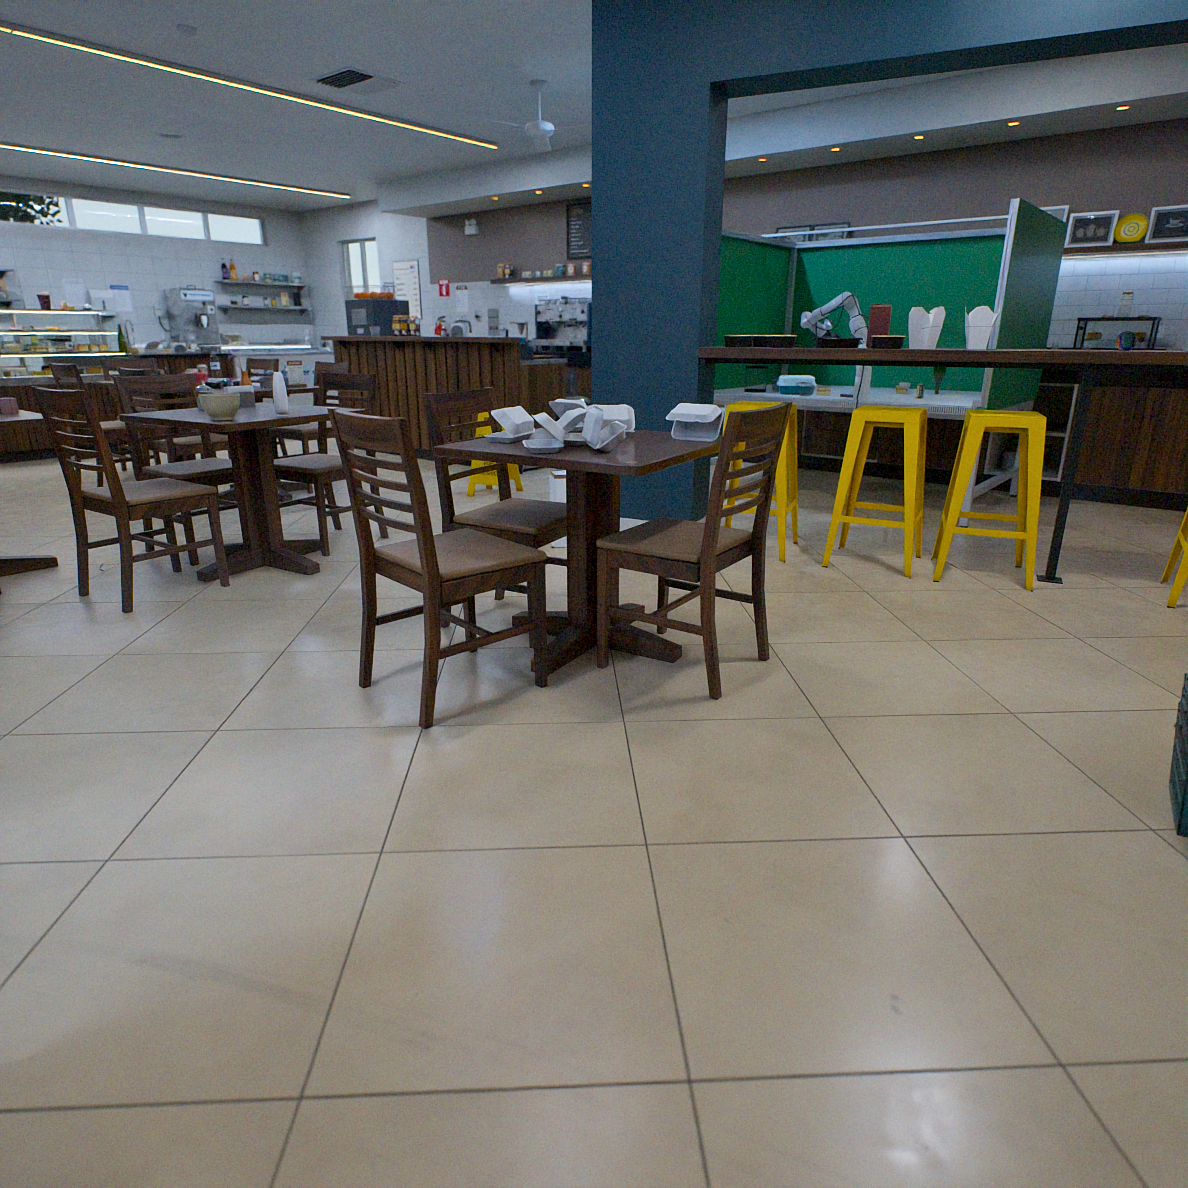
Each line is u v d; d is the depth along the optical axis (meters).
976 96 5.210
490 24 4.387
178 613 3.267
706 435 2.787
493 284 9.247
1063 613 3.283
